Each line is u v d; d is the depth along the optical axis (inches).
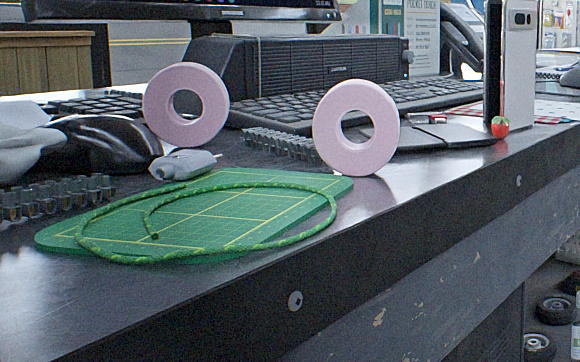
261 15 38.56
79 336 9.80
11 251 12.82
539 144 27.22
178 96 28.38
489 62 28.40
